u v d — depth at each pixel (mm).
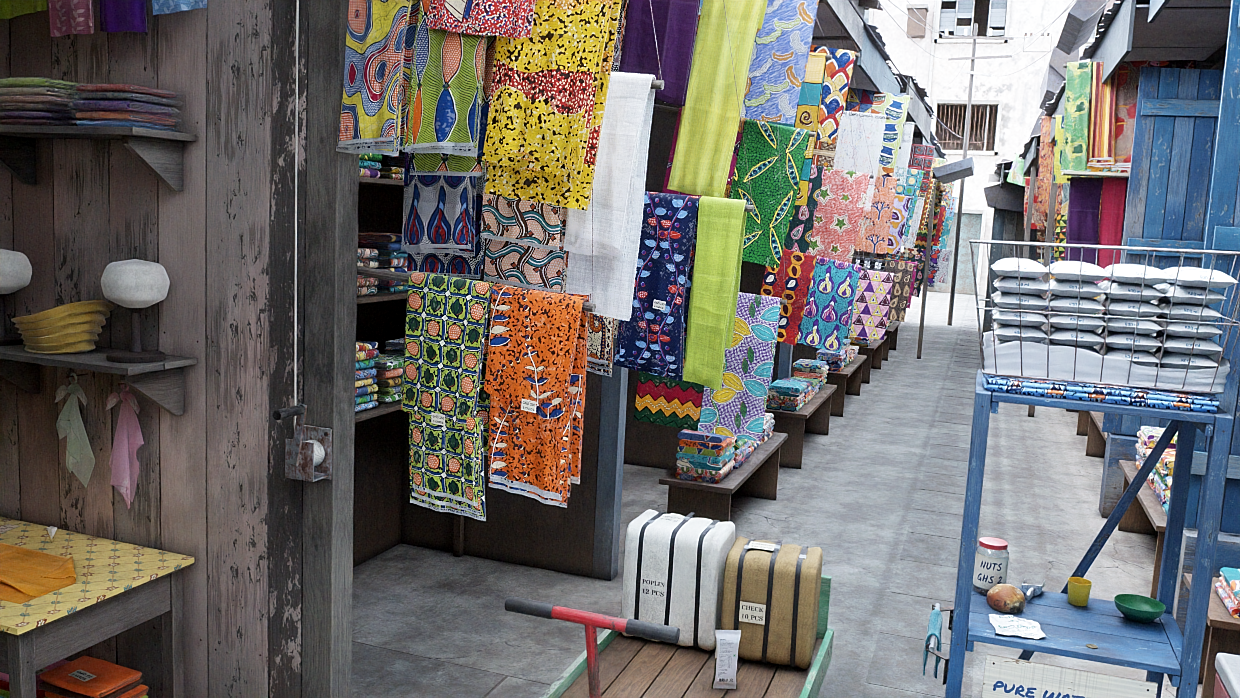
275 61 2667
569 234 2670
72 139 2933
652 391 4771
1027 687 2547
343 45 2606
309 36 2622
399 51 2453
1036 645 2538
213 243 2796
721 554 3263
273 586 2849
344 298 2714
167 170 2748
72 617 2549
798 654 3166
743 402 4632
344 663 2867
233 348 2809
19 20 2959
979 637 2584
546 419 2611
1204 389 2394
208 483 2889
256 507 2839
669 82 3075
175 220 2834
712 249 3374
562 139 2357
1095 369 2472
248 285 2769
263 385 2787
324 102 2627
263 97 2690
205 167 2781
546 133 2364
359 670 3918
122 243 2909
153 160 2698
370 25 2489
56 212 2983
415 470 2797
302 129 2660
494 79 2425
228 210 2767
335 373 2706
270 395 2783
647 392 4778
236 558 2883
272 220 2721
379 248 4514
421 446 2776
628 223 2586
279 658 2868
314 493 2765
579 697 2950
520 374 2631
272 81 2683
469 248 2761
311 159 2658
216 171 2767
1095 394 2463
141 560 2859
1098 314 2689
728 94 3370
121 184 2888
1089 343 2503
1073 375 2484
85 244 2956
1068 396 2492
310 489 2768
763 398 4599
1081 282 2507
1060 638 2585
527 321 2615
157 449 2943
